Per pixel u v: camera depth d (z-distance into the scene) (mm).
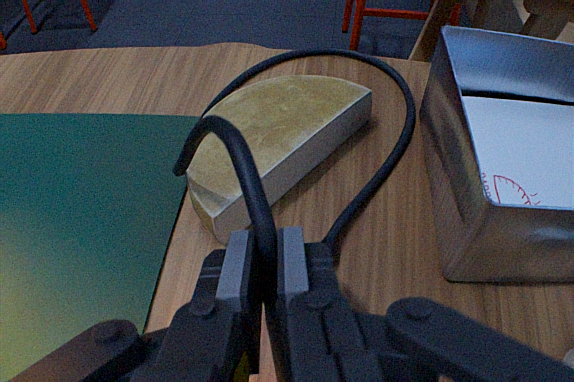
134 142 276
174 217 248
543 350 221
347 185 269
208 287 100
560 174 249
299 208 259
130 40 1526
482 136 261
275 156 239
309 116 258
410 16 1203
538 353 68
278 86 274
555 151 259
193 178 230
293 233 116
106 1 1693
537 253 210
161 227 244
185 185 260
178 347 72
